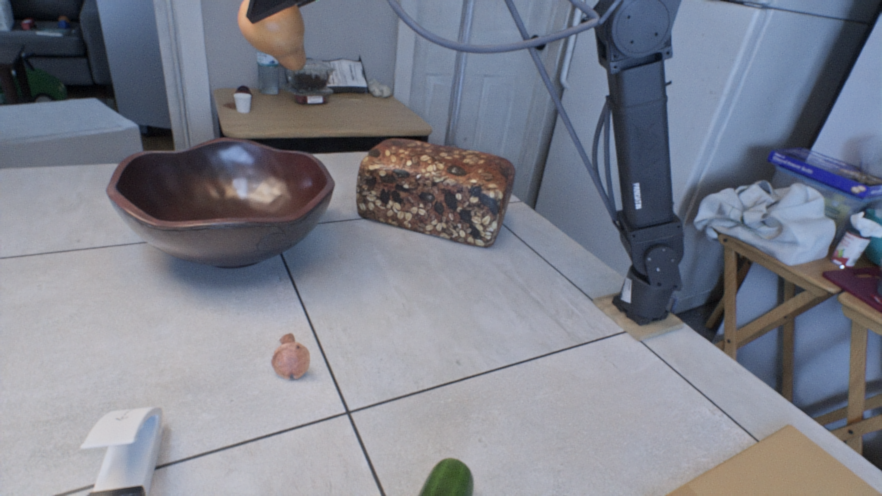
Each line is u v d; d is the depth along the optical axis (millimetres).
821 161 1511
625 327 644
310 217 601
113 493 357
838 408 1679
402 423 474
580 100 2073
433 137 2275
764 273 1823
